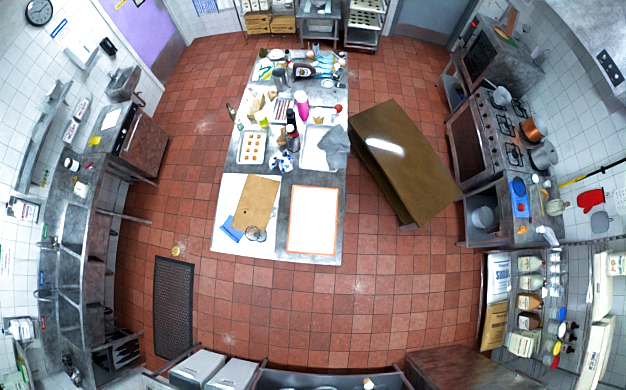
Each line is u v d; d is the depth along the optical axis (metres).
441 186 1.743
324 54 1.584
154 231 2.032
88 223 1.141
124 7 1.367
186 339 1.693
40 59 0.615
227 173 1.247
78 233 1.298
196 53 2.859
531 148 1.406
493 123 1.460
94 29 1.089
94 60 1.257
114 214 1.480
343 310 1.854
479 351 1.517
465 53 1.787
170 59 2.614
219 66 2.726
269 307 1.854
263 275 1.943
